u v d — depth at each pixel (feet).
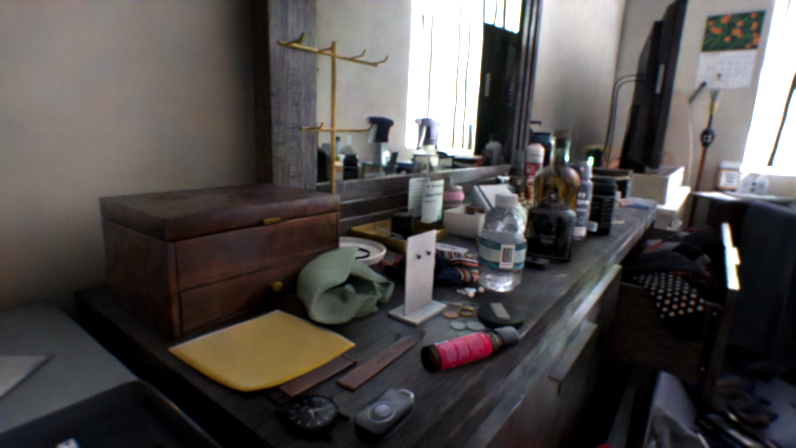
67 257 1.774
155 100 1.951
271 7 2.069
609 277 2.743
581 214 2.836
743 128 8.522
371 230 2.926
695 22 8.745
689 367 2.914
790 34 8.229
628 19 9.457
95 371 1.221
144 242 1.424
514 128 4.938
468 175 4.184
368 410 1.048
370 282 1.879
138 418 1.021
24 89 1.580
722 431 4.780
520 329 1.597
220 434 1.230
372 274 1.858
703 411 5.602
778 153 8.279
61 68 1.658
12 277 1.640
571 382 2.134
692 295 2.835
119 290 1.638
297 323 1.560
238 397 1.132
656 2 9.099
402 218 2.895
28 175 1.629
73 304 1.818
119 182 1.886
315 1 2.348
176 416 0.929
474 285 2.040
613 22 8.836
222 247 1.483
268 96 2.153
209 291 1.465
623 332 3.143
